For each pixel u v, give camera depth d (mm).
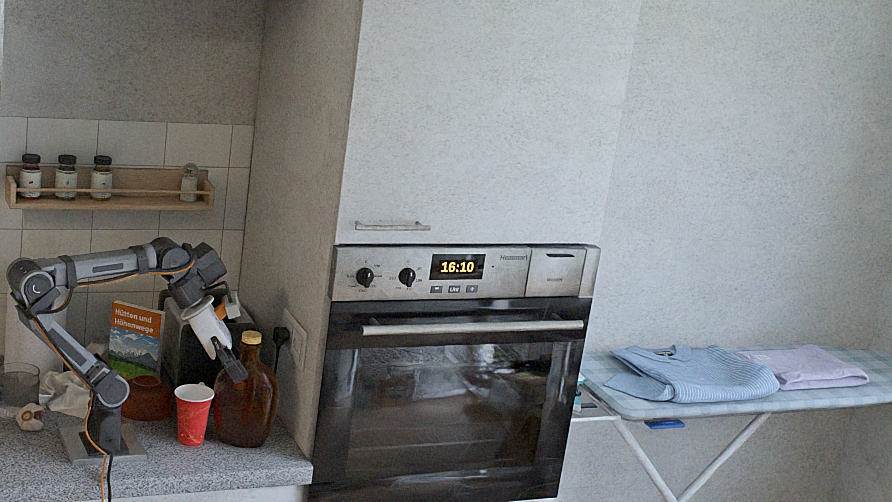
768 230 3970
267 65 3164
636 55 3609
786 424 4243
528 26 2801
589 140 2945
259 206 3220
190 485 2793
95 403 2796
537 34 2815
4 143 3041
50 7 2992
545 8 2803
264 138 3185
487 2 2748
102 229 3191
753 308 4042
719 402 3557
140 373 3114
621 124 3659
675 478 4137
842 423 4336
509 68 2815
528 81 2841
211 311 2833
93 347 3145
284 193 3060
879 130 4012
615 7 2865
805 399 3657
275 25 3112
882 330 4223
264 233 3187
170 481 2772
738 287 3995
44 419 2928
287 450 2946
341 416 2903
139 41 3091
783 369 3798
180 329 3048
